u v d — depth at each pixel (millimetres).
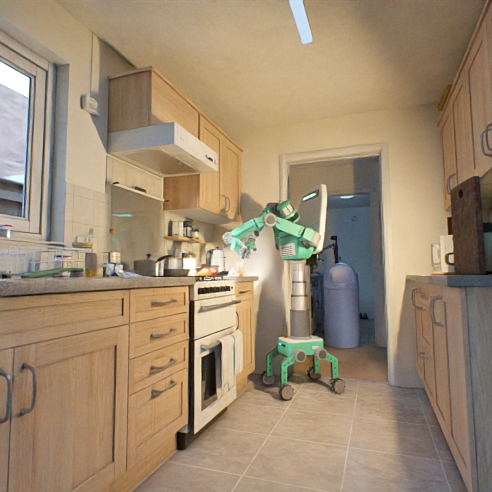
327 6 1951
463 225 1576
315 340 2878
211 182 2911
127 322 1464
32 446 1055
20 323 1034
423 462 1770
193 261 2674
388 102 3052
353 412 2414
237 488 1565
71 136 1966
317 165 5013
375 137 3191
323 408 2490
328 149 3307
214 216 3096
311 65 2501
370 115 3220
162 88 2256
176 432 1902
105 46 2247
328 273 4712
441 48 2325
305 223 3104
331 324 4616
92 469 1270
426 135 3053
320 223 2870
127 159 2333
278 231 3198
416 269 2998
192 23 2072
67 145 1938
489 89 1703
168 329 1763
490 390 1222
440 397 1839
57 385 1145
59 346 1148
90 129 2101
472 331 1252
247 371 2768
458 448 1447
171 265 2708
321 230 2867
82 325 1241
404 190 3077
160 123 2220
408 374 2942
